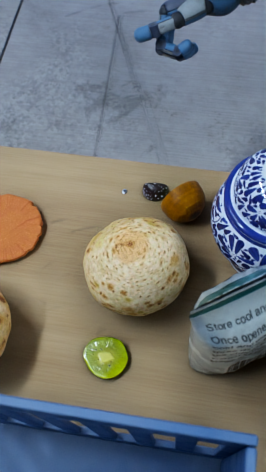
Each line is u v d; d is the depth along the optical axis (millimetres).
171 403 588
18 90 1896
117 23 2002
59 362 615
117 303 572
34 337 629
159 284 560
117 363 601
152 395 593
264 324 462
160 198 691
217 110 1806
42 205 703
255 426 573
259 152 515
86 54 1947
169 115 1810
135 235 566
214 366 536
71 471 558
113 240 568
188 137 1768
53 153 737
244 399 585
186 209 638
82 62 1932
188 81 1866
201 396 589
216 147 1744
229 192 534
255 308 454
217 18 1981
